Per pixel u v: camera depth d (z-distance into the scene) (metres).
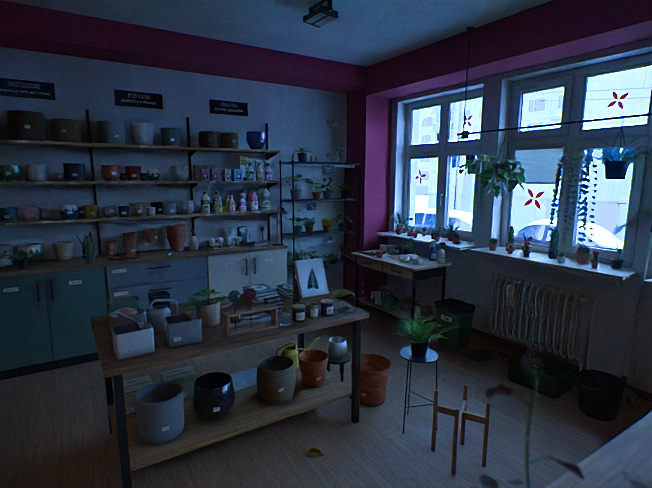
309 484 2.176
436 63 3.877
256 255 4.262
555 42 2.953
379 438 2.561
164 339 2.173
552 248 3.455
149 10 3.145
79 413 2.823
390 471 2.274
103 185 3.827
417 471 2.274
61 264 3.449
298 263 2.790
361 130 4.919
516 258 3.522
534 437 2.574
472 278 4.229
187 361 3.621
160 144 4.040
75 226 3.754
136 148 3.790
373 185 5.031
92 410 2.860
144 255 3.850
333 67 4.498
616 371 3.167
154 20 3.347
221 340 2.160
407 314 4.230
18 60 3.371
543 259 3.442
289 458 2.377
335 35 3.692
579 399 2.864
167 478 2.217
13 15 3.011
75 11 3.168
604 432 2.626
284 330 2.303
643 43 2.843
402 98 4.849
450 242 4.328
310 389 2.758
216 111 4.274
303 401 2.611
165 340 2.159
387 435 2.591
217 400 2.334
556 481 1.000
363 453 2.421
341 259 5.227
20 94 3.401
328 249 5.293
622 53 2.965
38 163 3.540
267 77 4.297
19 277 3.207
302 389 2.758
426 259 4.299
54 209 3.650
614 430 2.647
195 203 4.304
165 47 3.580
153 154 4.019
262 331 2.287
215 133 4.075
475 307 3.848
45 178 3.391
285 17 3.277
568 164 2.859
